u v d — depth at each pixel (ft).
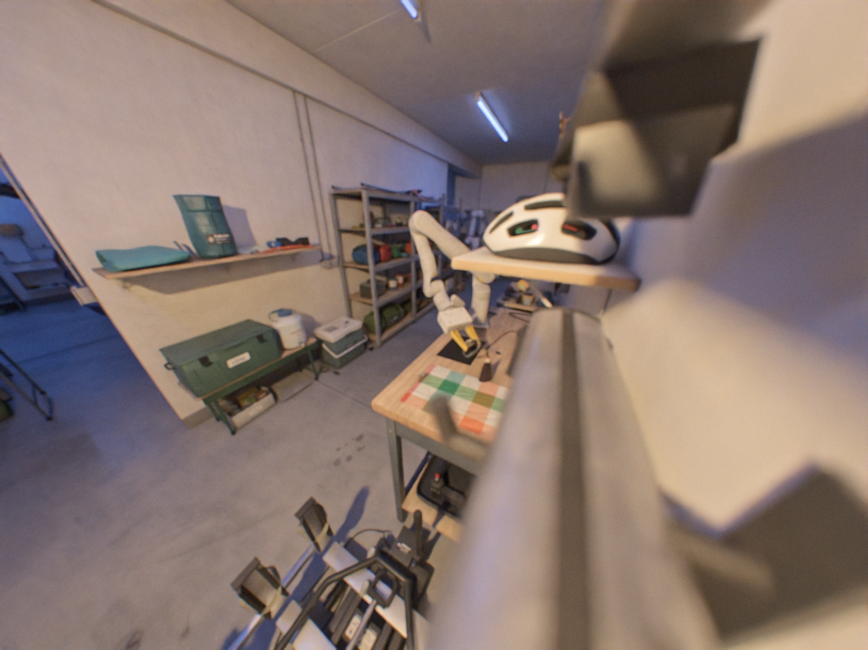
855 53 0.345
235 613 2.895
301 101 5.944
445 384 2.790
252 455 4.933
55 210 3.302
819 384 0.302
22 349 8.707
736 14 0.326
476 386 2.761
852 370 0.273
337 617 2.706
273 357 5.717
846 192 0.321
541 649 0.190
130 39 3.485
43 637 2.639
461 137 11.824
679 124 0.437
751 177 0.509
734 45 0.365
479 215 16.103
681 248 0.741
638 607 0.214
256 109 5.160
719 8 0.308
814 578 0.245
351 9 4.400
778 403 0.347
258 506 4.045
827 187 0.347
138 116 3.756
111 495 4.109
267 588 2.405
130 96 3.632
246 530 3.716
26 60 2.840
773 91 0.497
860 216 0.299
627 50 0.393
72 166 3.337
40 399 6.269
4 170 2.971
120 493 4.146
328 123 6.740
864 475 0.242
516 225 1.345
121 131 3.646
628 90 0.448
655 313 0.813
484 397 2.593
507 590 0.227
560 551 0.247
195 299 5.047
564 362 0.584
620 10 0.323
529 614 0.209
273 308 6.668
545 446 0.374
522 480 0.329
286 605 2.978
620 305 1.207
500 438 0.416
